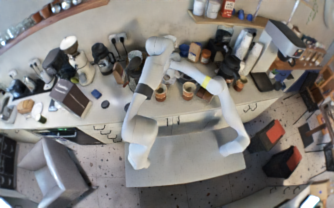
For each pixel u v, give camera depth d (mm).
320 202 358
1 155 1057
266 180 1369
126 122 376
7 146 1273
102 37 1106
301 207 459
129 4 889
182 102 1068
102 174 1539
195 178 901
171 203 1352
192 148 1027
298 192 619
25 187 1218
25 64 1057
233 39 1308
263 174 1425
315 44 1159
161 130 1402
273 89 1072
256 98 1065
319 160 1282
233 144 764
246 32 974
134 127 373
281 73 1407
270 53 944
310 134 1477
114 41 1103
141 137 371
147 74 421
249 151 1627
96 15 904
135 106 403
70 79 1194
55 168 926
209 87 700
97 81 1210
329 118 997
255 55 960
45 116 1018
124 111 1039
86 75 1168
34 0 563
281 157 1244
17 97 1154
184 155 1000
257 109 1344
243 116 1465
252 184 1378
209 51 1202
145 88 411
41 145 1048
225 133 1077
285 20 1015
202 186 1448
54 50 983
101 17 933
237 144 724
